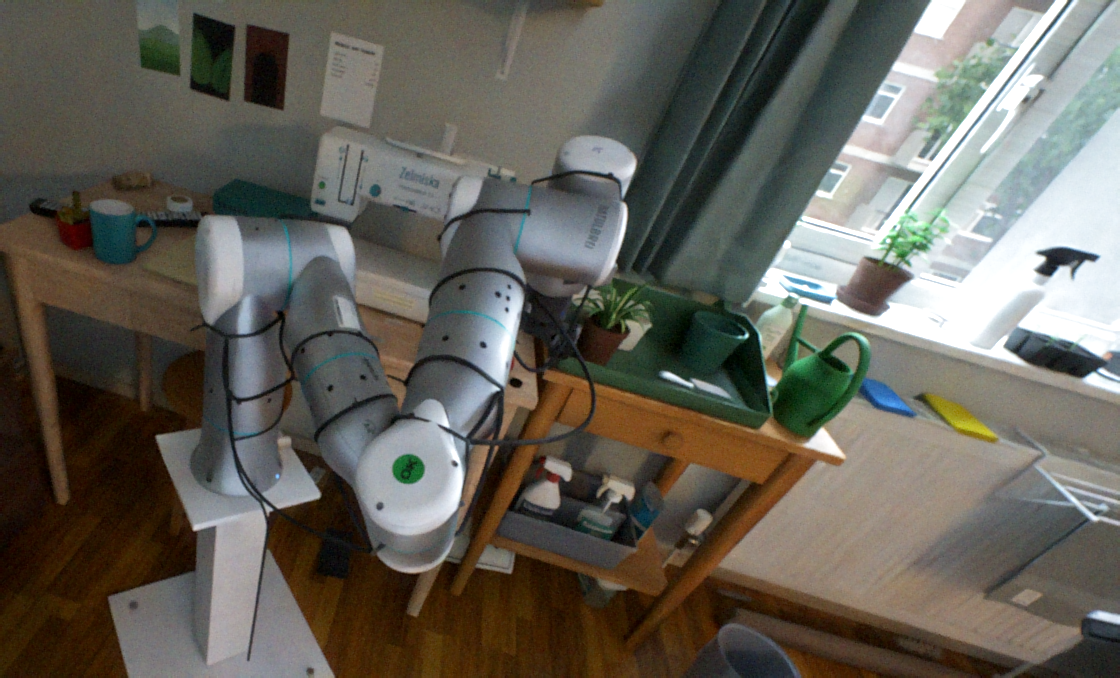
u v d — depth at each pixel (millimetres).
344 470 645
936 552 1516
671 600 1441
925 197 1368
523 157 1301
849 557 1580
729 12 992
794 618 1810
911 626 1824
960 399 1407
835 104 1011
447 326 605
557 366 1121
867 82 975
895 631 1849
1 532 1331
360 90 1291
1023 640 1619
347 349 669
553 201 678
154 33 1310
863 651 1658
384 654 1415
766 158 1092
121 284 1078
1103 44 1149
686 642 1644
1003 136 1236
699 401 1098
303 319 700
